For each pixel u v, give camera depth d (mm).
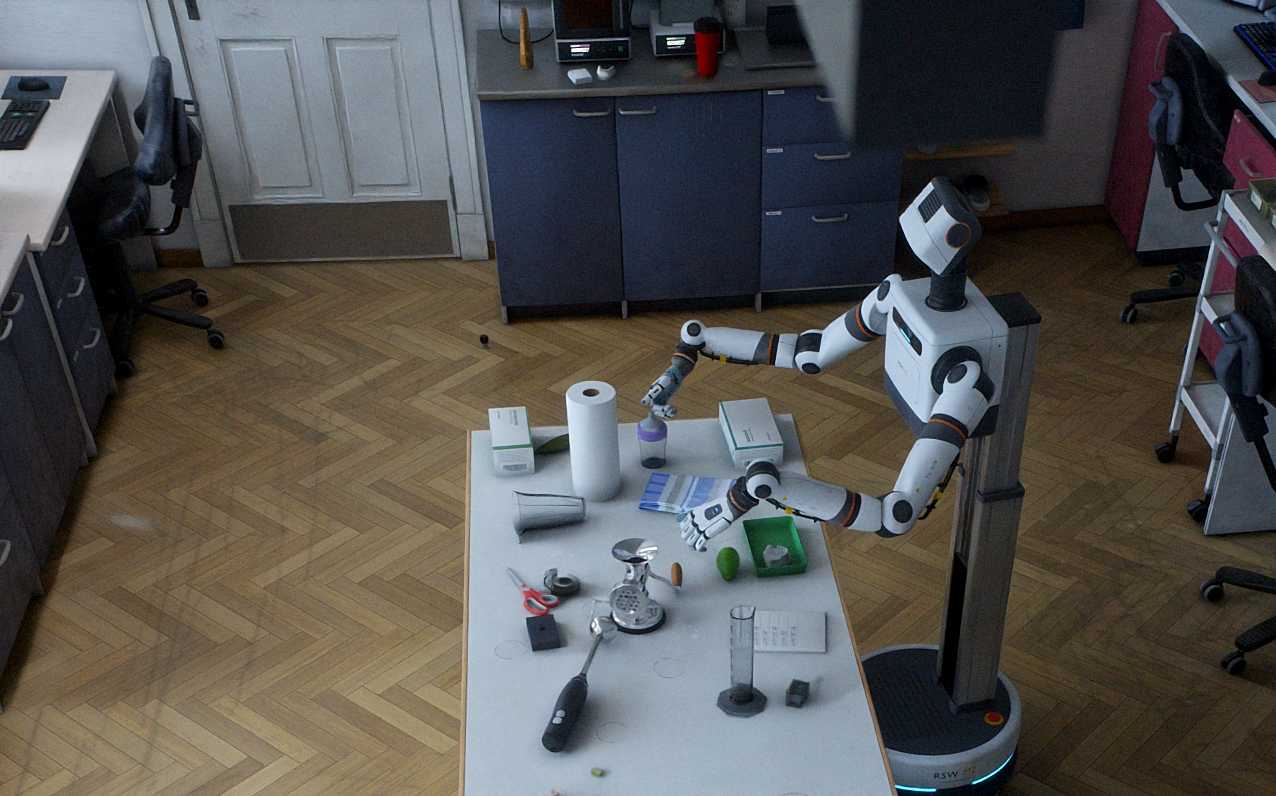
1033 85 629
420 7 6517
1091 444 5928
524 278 6558
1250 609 5164
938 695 4453
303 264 7101
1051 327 6598
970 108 632
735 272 6619
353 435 6048
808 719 3433
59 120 6183
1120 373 6306
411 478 5826
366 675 4980
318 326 6683
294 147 6813
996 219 7242
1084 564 5368
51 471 5424
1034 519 5574
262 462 5907
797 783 3282
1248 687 4875
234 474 5846
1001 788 4522
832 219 6481
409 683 4949
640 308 6753
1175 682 4899
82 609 5242
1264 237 5009
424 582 5347
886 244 6606
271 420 6128
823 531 3970
